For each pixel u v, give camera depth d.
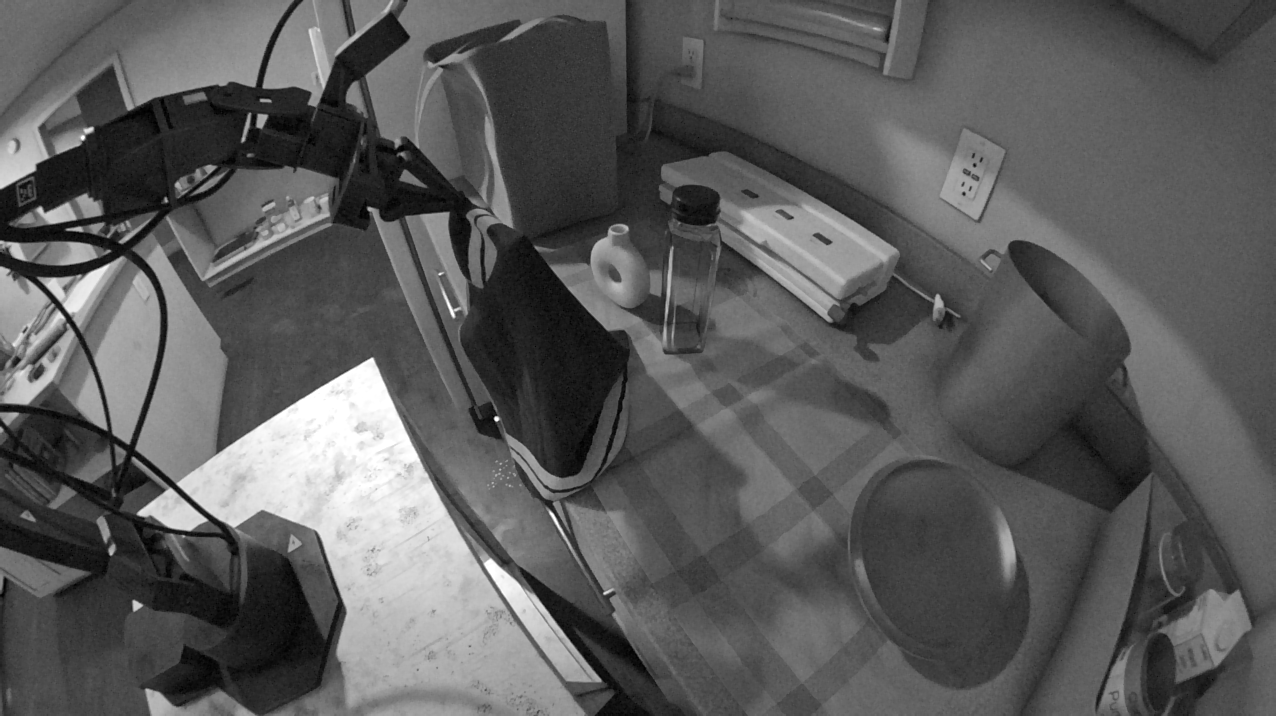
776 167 0.726
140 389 0.951
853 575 0.257
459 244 0.356
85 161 0.087
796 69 0.588
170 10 1.122
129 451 0.182
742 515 0.345
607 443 0.381
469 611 0.307
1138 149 0.184
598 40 0.473
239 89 0.170
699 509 0.351
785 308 0.524
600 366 0.358
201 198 0.200
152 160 0.132
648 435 0.403
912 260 0.558
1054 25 0.205
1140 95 0.149
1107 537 0.236
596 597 0.397
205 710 0.191
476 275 0.383
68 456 0.733
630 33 0.898
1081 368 0.231
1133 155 0.194
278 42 1.882
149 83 1.355
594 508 0.355
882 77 0.465
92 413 0.650
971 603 0.226
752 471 0.373
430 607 0.307
